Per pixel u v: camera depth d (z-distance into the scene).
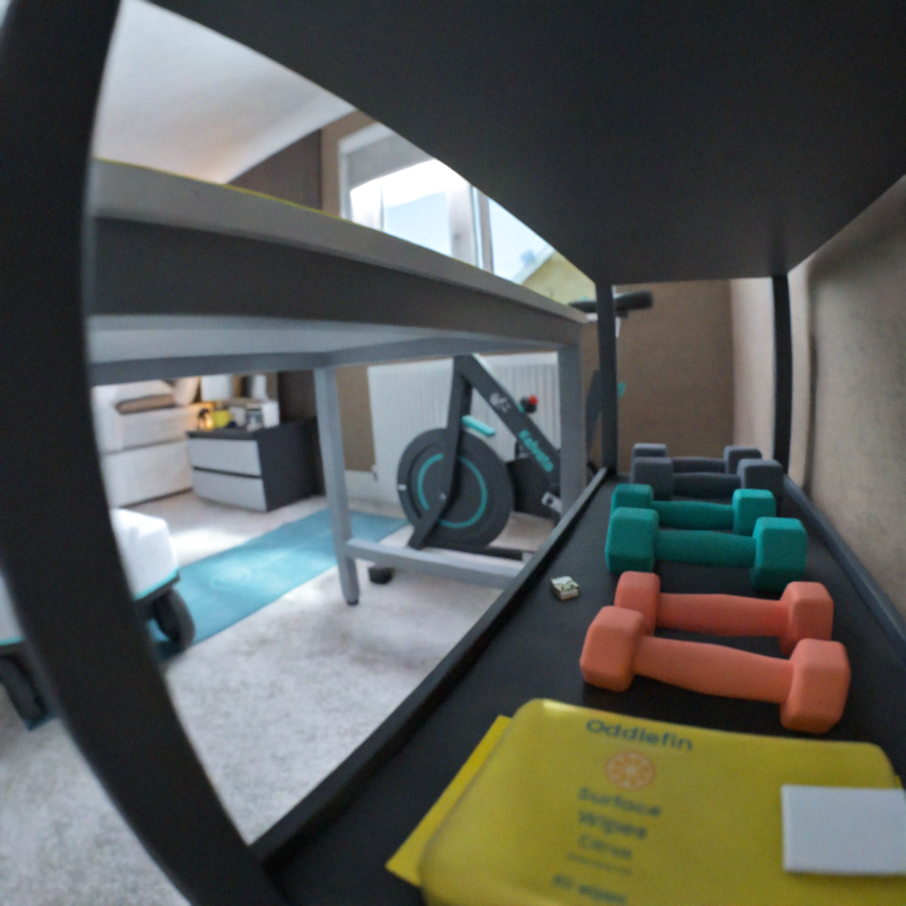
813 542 0.370
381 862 0.131
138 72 1.395
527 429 1.300
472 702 0.235
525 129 0.207
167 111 1.785
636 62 0.140
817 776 0.100
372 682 0.916
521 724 0.166
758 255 0.447
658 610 0.265
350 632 1.132
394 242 0.296
